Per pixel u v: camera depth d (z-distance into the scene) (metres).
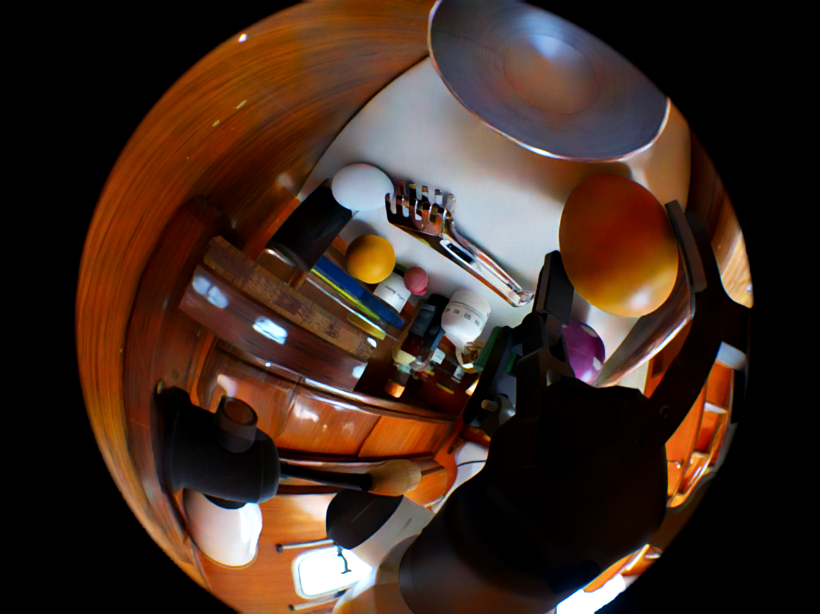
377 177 0.125
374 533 0.096
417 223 0.149
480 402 0.093
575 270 0.063
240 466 0.065
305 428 0.371
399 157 0.117
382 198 0.137
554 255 0.081
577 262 0.060
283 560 0.122
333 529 0.096
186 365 0.069
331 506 0.121
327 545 0.227
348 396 0.394
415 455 0.708
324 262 0.336
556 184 0.076
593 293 0.059
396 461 0.101
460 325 0.254
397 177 0.139
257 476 0.071
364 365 0.095
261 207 0.112
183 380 0.067
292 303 0.065
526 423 0.053
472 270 0.175
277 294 0.060
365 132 0.100
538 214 0.105
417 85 0.053
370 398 0.440
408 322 0.471
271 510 0.190
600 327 0.153
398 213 0.147
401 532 0.099
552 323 0.079
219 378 0.225
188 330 0.055
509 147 0.073
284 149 0.060
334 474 0.088
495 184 0.103
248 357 0.236
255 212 0.107
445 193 0.134
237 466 0.064
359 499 0.123
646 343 0.078
